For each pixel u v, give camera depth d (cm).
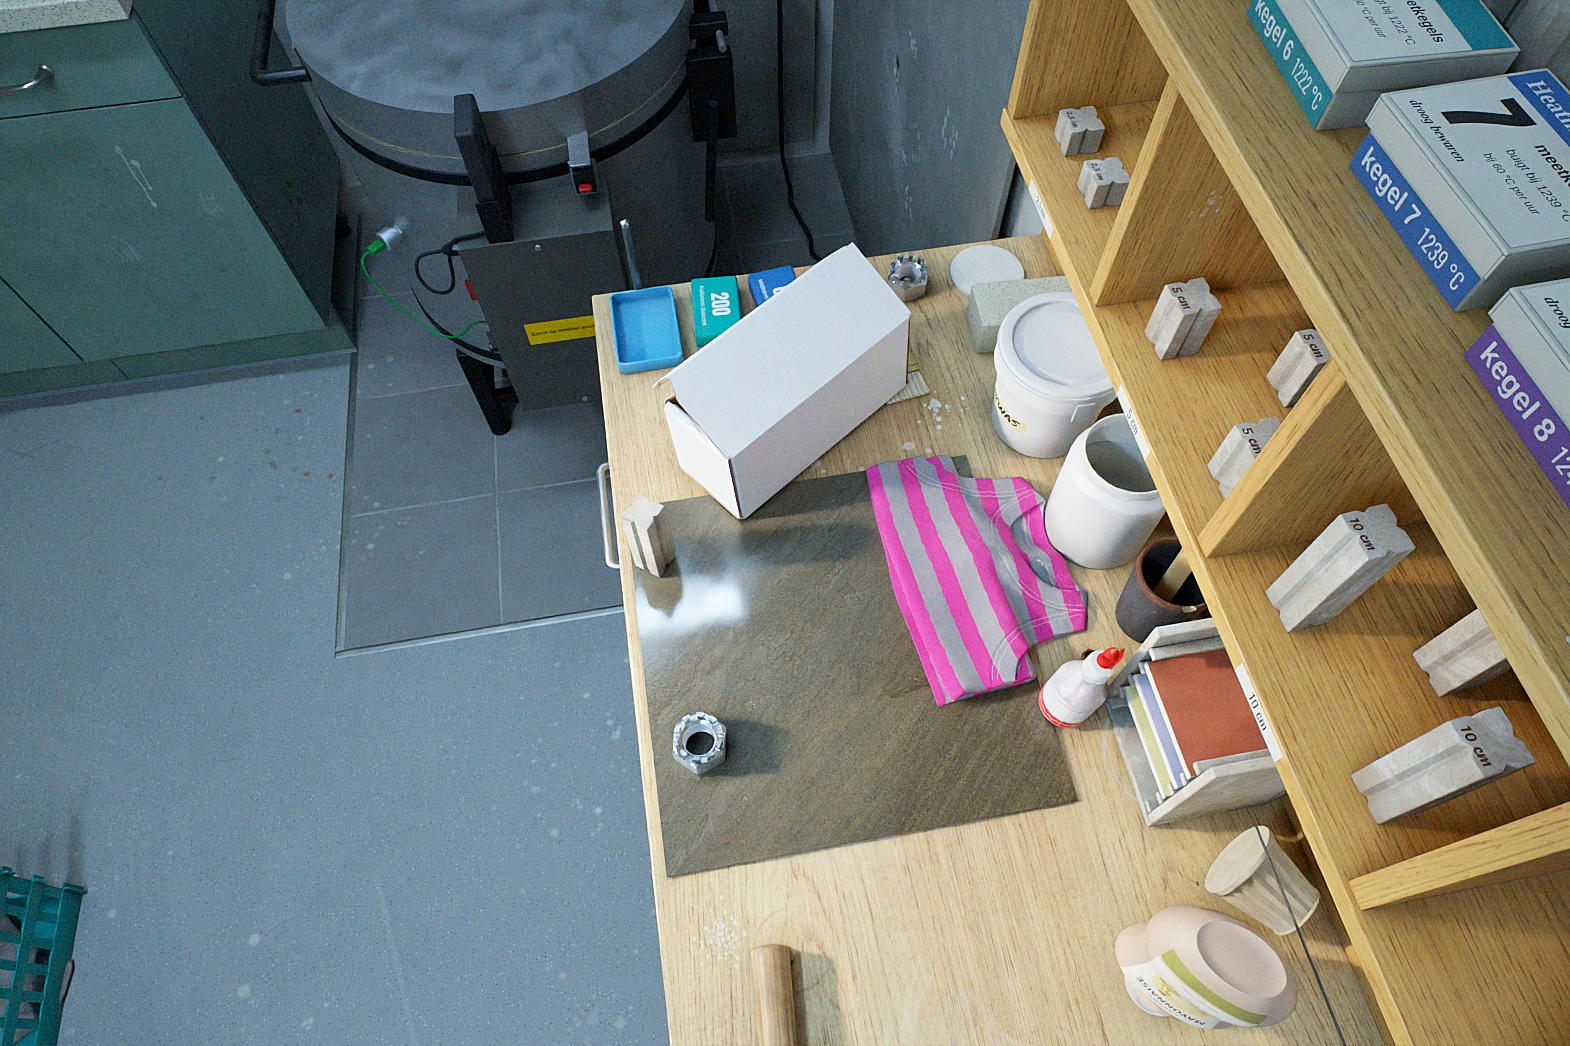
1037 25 78.3
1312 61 48.0
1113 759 89.7
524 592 194.1
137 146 165.2
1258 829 76.1
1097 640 95.5
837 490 103.8
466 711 182.1
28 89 149.7
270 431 213.9
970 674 91.5
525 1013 157.1
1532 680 35.3
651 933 162.8
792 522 101.9
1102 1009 79.6
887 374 104.5
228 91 176.9
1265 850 75.3
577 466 208.6
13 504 205.3
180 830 171.9
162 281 190.2
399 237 164.8
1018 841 86.2
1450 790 49.5
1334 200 46.1
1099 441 97.1
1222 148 49.2
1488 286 41.4
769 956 79.5
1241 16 53.1
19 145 161.4
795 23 221.1
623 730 180.0
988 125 130.8
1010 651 92.3
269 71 144.9
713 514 102.5
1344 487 58.6
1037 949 81.9
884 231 201.8
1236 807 86.0
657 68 147.4
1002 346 96.8
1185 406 70.4
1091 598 97.7
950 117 146.5
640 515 90.9
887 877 84.8
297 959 161.4
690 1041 78.8
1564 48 46.6
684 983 80.8
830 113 239.7
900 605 96.6
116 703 183.5
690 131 165.3
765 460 97.2
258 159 185.6
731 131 167.6
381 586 195.0
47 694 184.5
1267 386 71.2
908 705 92.0
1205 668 81.6
